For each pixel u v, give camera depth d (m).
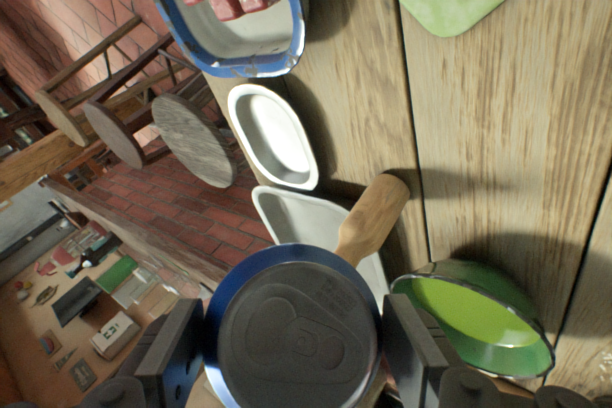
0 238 5.378
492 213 0.295
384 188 0.318
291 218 0.525
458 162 0.280
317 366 0.101
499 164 0.259
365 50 0.261
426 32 0.226
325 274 0.108
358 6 0.241
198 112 0.878
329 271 0.108
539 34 0.191
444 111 0.257
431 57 0.235
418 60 0.242
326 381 0.102
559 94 0.205
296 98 0.342
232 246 1.280
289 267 0.107
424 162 0.301
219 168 0.994
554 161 0.234
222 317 0.105
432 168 0.300
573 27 0.181
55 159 2.066
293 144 0.393
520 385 0.462
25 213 5.554
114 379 0.078
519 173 0.255
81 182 4.248
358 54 0.267
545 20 0.186
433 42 0.228
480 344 0.376
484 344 0.373
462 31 0.205
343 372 0.103
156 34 1.925
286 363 0.102
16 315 4.800
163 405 0.084
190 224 1.471
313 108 0.337
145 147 2.347
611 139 0.205
